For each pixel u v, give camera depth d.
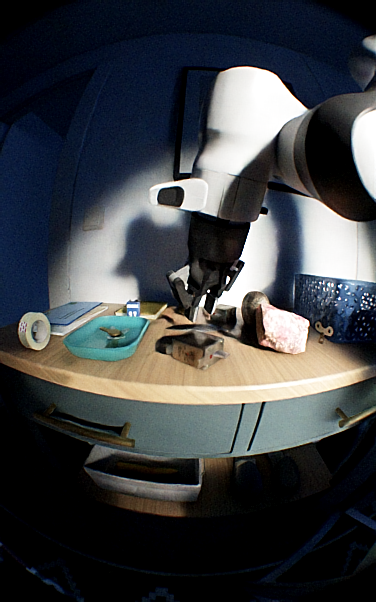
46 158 1.006
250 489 0.354
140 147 0.485
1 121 0.396
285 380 0.176
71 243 0.544
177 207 0.186
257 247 0.540
